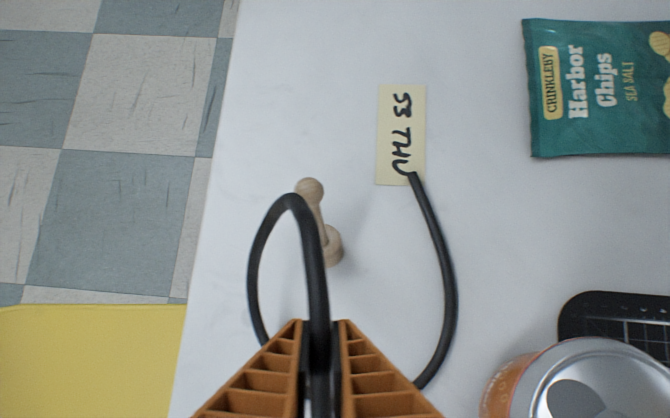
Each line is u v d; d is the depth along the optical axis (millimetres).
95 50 1278
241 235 325
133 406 573
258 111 351
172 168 1165
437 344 293
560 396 185
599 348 186
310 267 153
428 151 334
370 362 133
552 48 343
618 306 294
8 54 1293
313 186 213
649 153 323
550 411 184
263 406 114
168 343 579
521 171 325
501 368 270
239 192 334
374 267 313
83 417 575
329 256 291
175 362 575
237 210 330
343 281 312
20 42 1302
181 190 1147
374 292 308
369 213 324
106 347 586
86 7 1321
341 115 346
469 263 310
